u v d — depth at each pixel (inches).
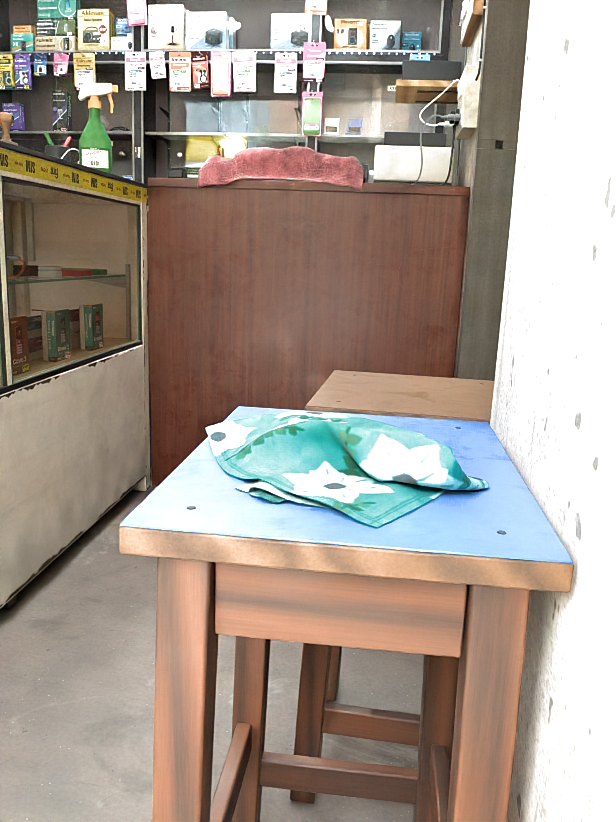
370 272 75.88
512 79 66.62
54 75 122.12
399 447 18.77
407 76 81.84
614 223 14.02
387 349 77.63
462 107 71.01
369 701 45.25
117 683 45.99
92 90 65.36
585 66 16.75
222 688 46.01
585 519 14.76
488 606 16.06
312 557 15.56
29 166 51.28
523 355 22.42
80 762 38.55
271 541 15.60
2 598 51.48
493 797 17.07
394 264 75.37
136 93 122.10
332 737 41.64
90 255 64.14
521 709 19.24
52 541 59.32
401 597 16.64
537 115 22.26
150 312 79.91
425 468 18.26
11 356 50.94
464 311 72.39
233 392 80.95
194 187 75.89
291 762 31.43
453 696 28.91
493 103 67.35
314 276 76.71
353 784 31.19
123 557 65.14
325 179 74.00
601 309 14.58
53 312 57.65
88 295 64.33
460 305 76.66
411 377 39.91
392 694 46.08
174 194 76.44
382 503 17.55
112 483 72.43
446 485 18.38
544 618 17.54
